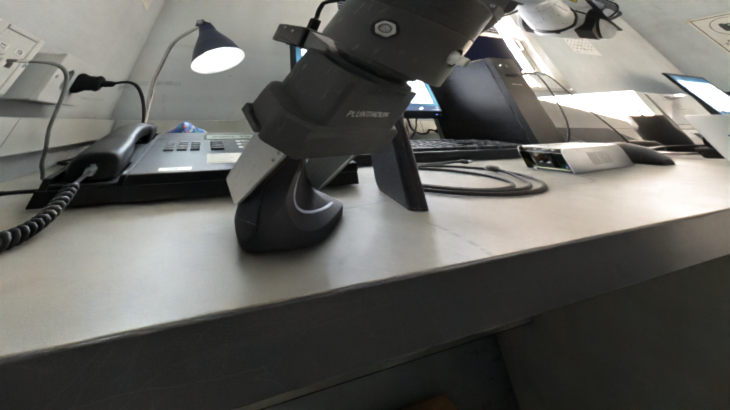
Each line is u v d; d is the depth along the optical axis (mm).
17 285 107
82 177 200
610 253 148
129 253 133
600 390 421
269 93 147
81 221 175
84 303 96
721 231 183
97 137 555
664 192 248
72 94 368
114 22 539
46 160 411
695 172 348
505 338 545
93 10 439
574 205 209
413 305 107
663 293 389
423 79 134
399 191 213
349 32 148
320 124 133
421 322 105
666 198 229
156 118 695
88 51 458
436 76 137
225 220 177
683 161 446
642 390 387
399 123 237
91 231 159
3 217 183
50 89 312
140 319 88
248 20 1003
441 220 177
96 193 208
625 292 421
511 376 523
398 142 227
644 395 384
